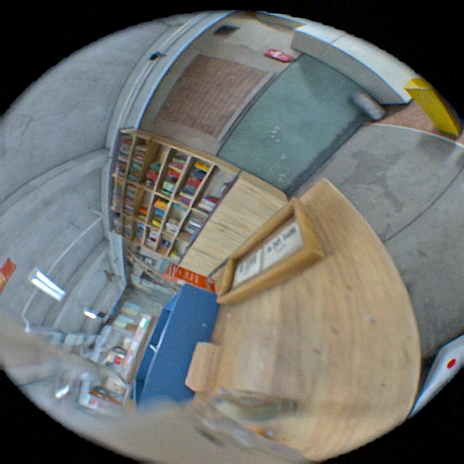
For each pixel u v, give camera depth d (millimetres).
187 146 1903
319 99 1096
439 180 335
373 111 794
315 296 170
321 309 151
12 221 675
